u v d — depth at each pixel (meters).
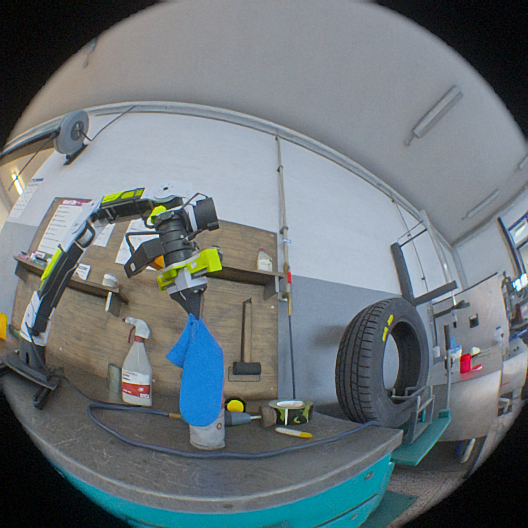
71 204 0.605
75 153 0.703
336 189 1.621
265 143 1.525
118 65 0.540
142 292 0.663
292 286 0.987
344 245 1.301
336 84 1.184
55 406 0.096
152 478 0.084
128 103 1.050
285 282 0.924
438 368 0.924
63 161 0.642
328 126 1.730
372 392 0.431
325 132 1.816
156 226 0.296
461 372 0.541
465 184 1.807
